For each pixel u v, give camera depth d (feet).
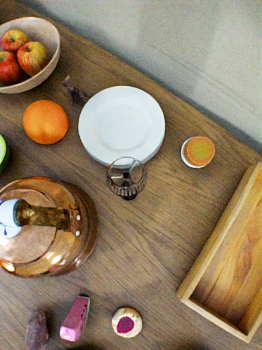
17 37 1.522
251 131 1.596
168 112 1.618
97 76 1.706
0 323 1.225
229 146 1.545
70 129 1.581
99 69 1.725
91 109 1.518
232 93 1.431
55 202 1.053
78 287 1.296
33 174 1.490
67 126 1.543
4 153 1.357
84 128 1.480
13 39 1.546
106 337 1.217
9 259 0.950
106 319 1.246
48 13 2.098
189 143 1.357
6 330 1.214
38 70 1.563
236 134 1.749
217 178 1.481
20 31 1.529
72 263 1.266
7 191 1.073
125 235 1.381
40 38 1.703
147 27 1.446
